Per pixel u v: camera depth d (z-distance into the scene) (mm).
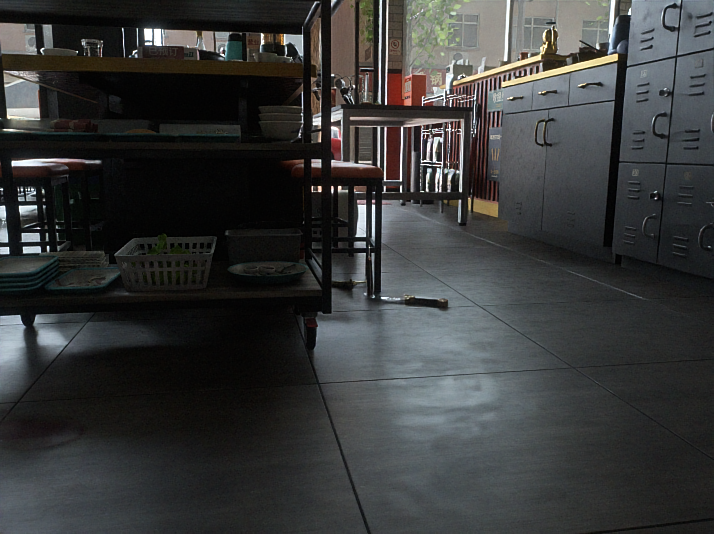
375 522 854
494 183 4738
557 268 2711
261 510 880
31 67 1749
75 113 4362
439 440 1097
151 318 1868
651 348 1618
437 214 4946
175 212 2264
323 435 1112
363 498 913
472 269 2674
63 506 886
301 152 1469
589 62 2834
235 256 1766
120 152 1395
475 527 844
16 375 1392
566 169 3079
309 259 1933
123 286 1556
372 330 1761
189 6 1565
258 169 3317
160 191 2241
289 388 1330
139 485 943
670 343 1661
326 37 1431
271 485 946
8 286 1433
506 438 1106
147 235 2260
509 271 2635
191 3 1533
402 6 6197
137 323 1813
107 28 4303
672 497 921
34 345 1604
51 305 1430
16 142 1353
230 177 2277
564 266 2758
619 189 2671
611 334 1739
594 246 2980
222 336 1694
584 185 2922
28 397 1271
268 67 1867
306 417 1187
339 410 1219
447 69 5658
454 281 2426
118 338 1669
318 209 3435
